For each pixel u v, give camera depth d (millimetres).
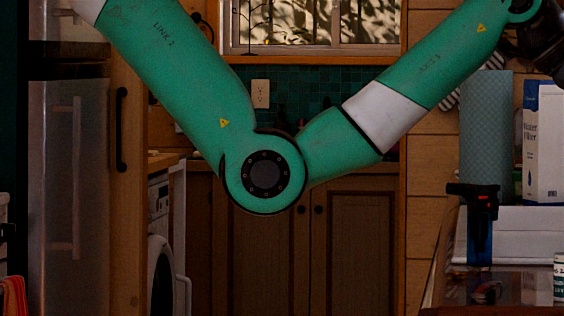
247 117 1879
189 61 1865
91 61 4201
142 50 1860
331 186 5838
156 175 4848
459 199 3319
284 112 6224
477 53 1920
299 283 5845
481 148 3274
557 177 3224
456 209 3166
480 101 3273
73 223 3534
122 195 4195
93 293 3912
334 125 1896
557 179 3224
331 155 1892
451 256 2377
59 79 3578
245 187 1868
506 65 4235
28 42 3484
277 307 5849
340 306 5849
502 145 3285
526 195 3247
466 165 3292
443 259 2381
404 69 1913
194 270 5868
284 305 5855
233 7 6417
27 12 3486
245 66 6286
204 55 1877
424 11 4234
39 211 3490
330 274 5855
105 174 4030
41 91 3486
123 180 4194
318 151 1889
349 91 6283
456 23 1921
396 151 6057
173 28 1865
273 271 5847
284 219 5850
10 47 3485
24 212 3494
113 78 4190
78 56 3742
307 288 5845
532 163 3224
